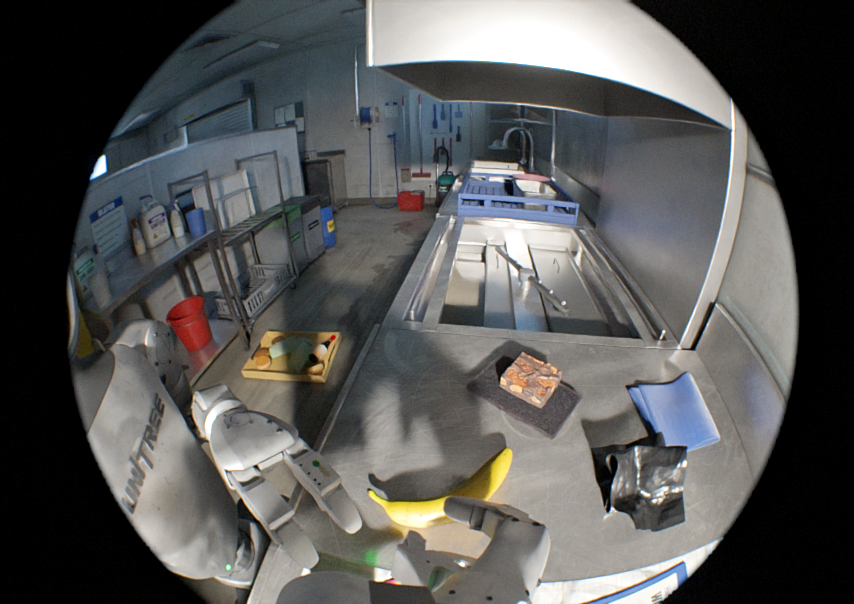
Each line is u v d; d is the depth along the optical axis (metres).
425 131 4.321
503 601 0.089
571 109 0.914
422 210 4.657
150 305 1.516
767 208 0.273
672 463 0.267
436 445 0.391
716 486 0.261
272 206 2.825
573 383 0.474
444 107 4.068
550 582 0.226
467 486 0.307
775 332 0.273
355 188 5.013
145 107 3.061
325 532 0.283
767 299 0.299
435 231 1.094
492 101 0.958
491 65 0.879
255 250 2.666
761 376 0.287
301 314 2.297
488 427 0.413
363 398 0.461
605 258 0.954
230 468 0.199
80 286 0.812
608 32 0.264
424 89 0.695
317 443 0.380
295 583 0.082
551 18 0.276
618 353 0.528
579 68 0.314
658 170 0.612
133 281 0.989
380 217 4.398
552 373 0.440
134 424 0.176
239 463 0.203
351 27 3.104
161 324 0.282
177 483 0.203
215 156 1.904
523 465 0.359
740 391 0.341
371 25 0.322
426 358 0.537
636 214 0.769
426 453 0.381
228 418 0.251
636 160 0.730
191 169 1.689
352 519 0.233
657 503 0.270
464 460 0.371
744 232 0.358
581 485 0.324
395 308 0.675
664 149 0.562
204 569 0.192
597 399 0.441
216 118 4.383
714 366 0.437
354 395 0.466
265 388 1.644
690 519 0.238
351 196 5.103
